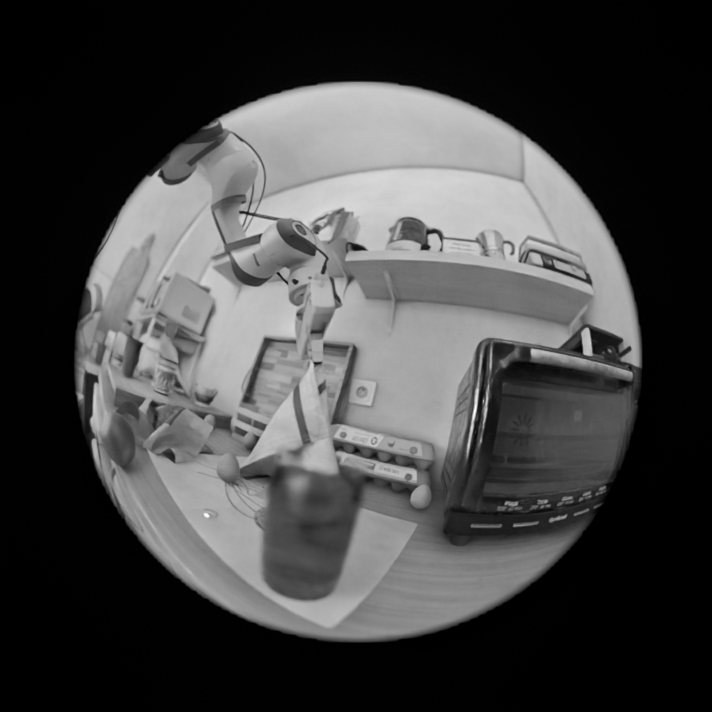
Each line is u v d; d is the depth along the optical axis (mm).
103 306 637
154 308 793
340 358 780
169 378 566
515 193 781
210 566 90
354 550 206
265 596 83
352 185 1150
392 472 514
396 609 91
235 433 629
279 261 395
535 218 704
